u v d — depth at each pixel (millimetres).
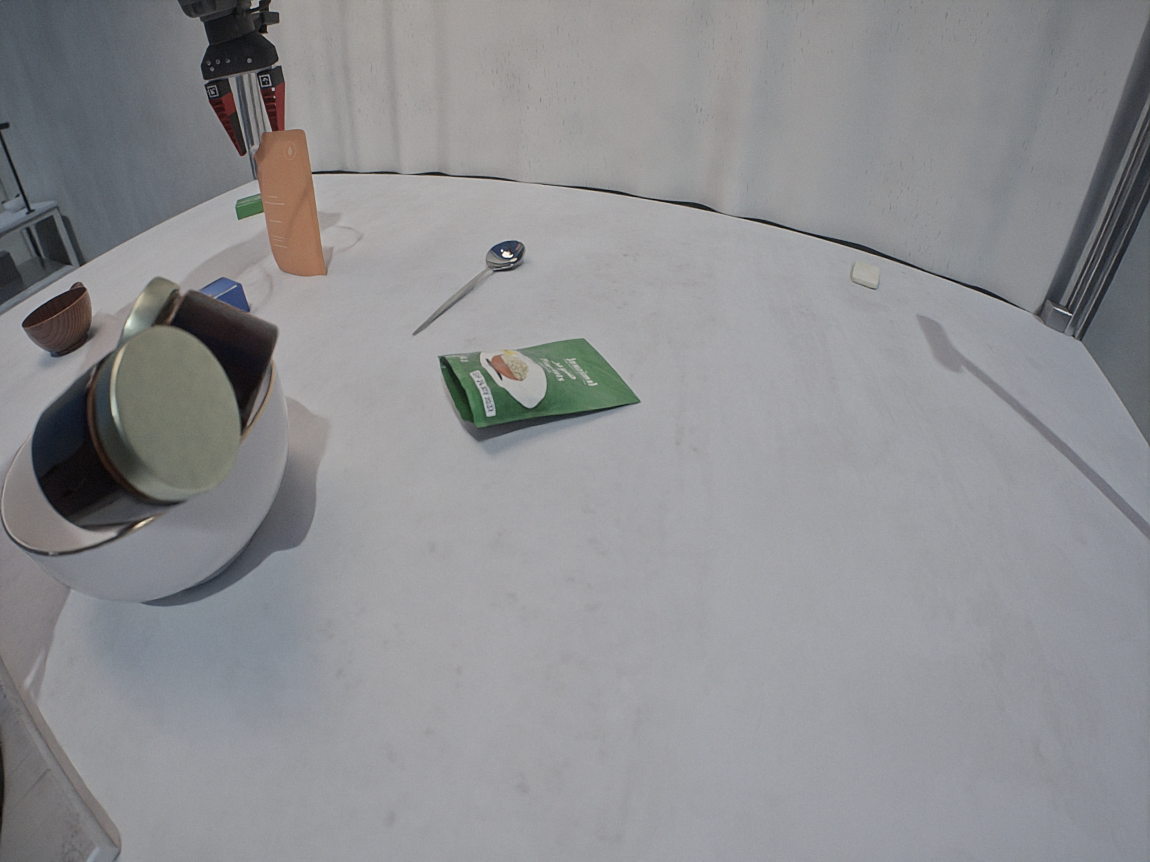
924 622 269
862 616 276
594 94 788
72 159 1828
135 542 192
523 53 768
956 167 593
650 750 225
